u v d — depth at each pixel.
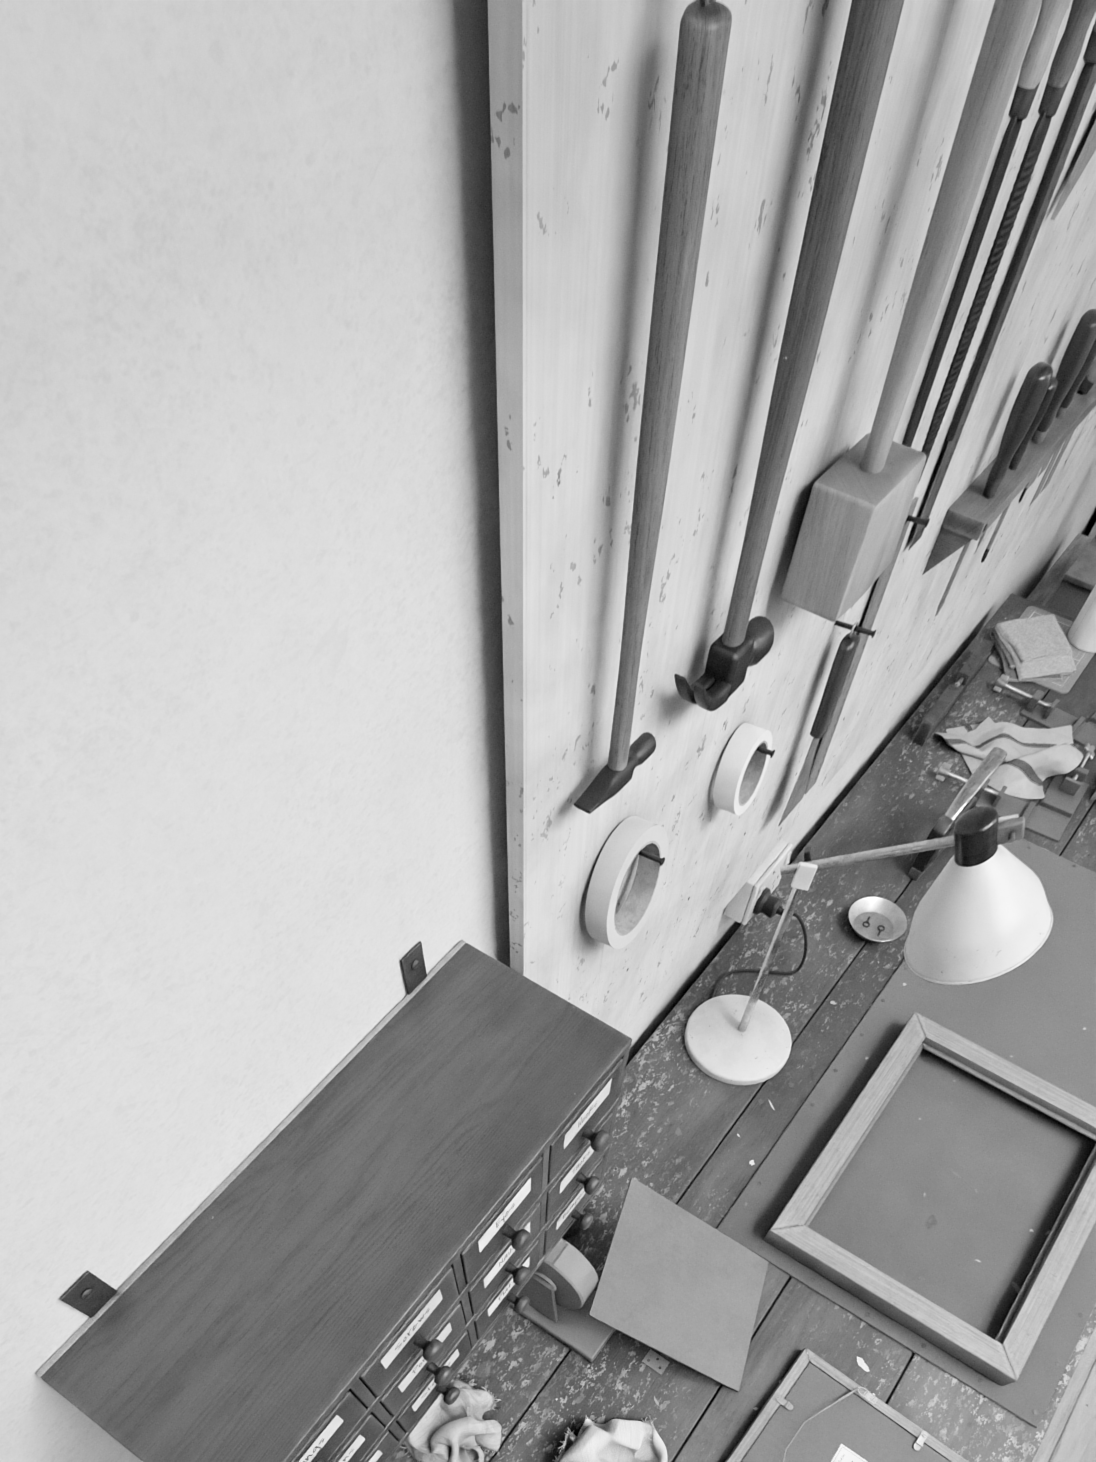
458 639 0.429
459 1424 0.922
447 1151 0.539
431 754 0.463
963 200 0.462
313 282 0.276
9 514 0.243
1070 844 1.350
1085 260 0.826
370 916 0.501
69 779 0.302
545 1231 0.700
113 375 0.245
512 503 0.373
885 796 1.382
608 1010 0.905
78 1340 0.484
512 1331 1.009
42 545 0.254
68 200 0.216
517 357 0.327
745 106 0.348
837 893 1.296
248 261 0.258
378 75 0.259
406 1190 0.527
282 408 0.291
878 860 1.325
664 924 0.899
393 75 0.262
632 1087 1.148
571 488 0.390
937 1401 0.989
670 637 0.551
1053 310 0.830
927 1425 0.978
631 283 0.350
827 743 1.009
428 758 0.463
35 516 0.249
